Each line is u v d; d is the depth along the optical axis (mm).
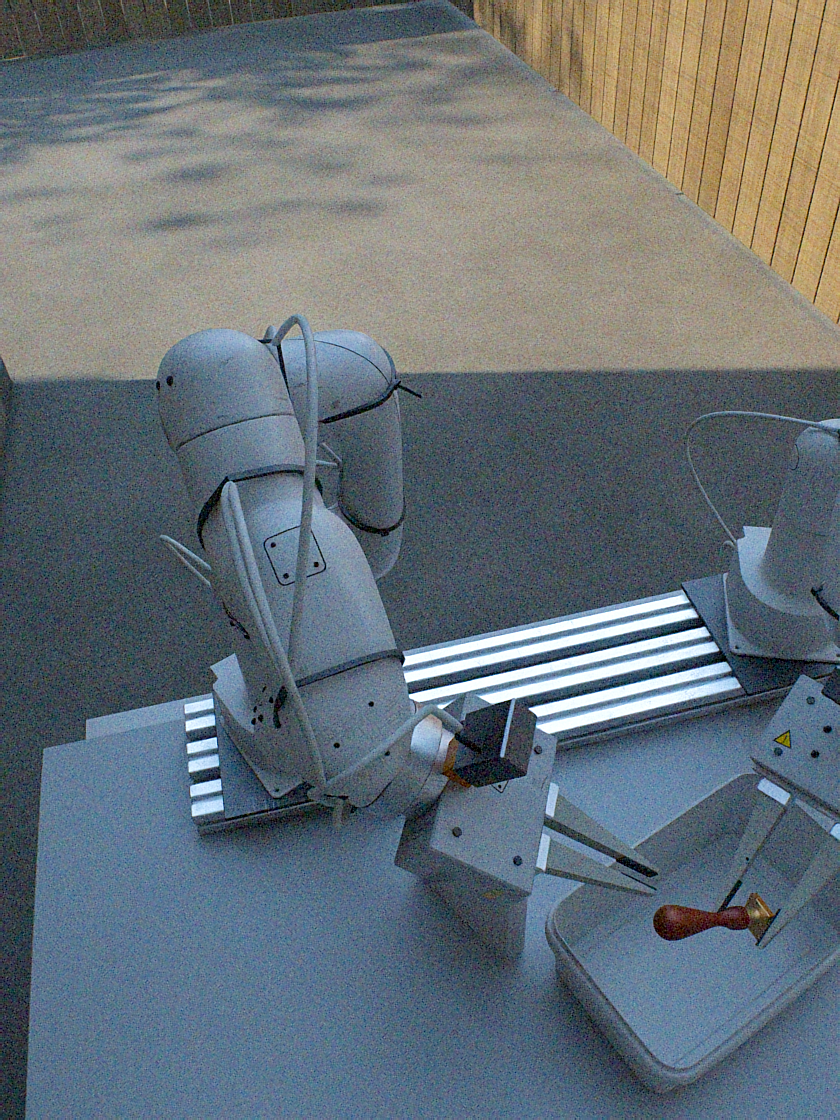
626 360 2945
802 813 825
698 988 812
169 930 880
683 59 3516
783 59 2915
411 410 2806
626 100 4070
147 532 2467
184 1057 794
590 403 2785
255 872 920
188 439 541
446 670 1043
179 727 1054
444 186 4022
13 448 2780
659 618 1082
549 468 2572
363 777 494
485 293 3306
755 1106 741
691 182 3683
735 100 3240
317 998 827
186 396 536
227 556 517
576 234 3615
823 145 2831
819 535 915
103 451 2742
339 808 529
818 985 808
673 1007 802
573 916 810
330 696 489
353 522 775
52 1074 787
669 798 955
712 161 3491
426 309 3244
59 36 5945
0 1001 1584
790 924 849
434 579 2284
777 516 954
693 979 818
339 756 490
